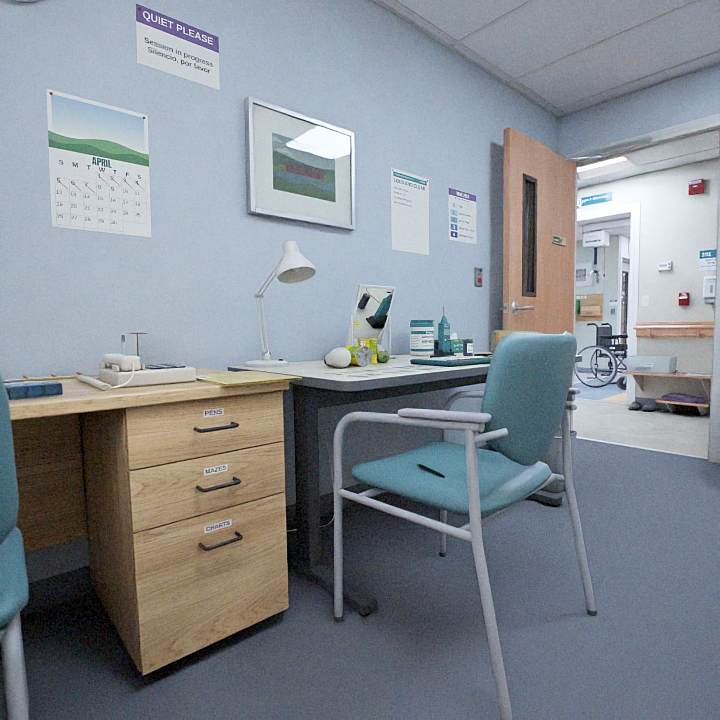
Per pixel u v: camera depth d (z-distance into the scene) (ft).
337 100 6.921
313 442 5.161
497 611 4.623
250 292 6.123
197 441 3.775
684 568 5.346
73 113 4.667
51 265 4.621
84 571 4.935
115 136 4.942
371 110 7.383
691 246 14.863
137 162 5.106
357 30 7.111
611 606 4.654
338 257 7.080
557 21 7.827
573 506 4.586
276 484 4.300
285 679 3.743
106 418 3.868
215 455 3.886
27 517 4.453
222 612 3.990
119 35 4.912
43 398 3.180
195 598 3.821
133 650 3.699
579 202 17.419
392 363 6.023
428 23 7.869
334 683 3.695
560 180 10.739
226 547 3.990
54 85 4.547
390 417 3.839
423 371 4.863
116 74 4.917
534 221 10.009
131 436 3.432
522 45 8.527
